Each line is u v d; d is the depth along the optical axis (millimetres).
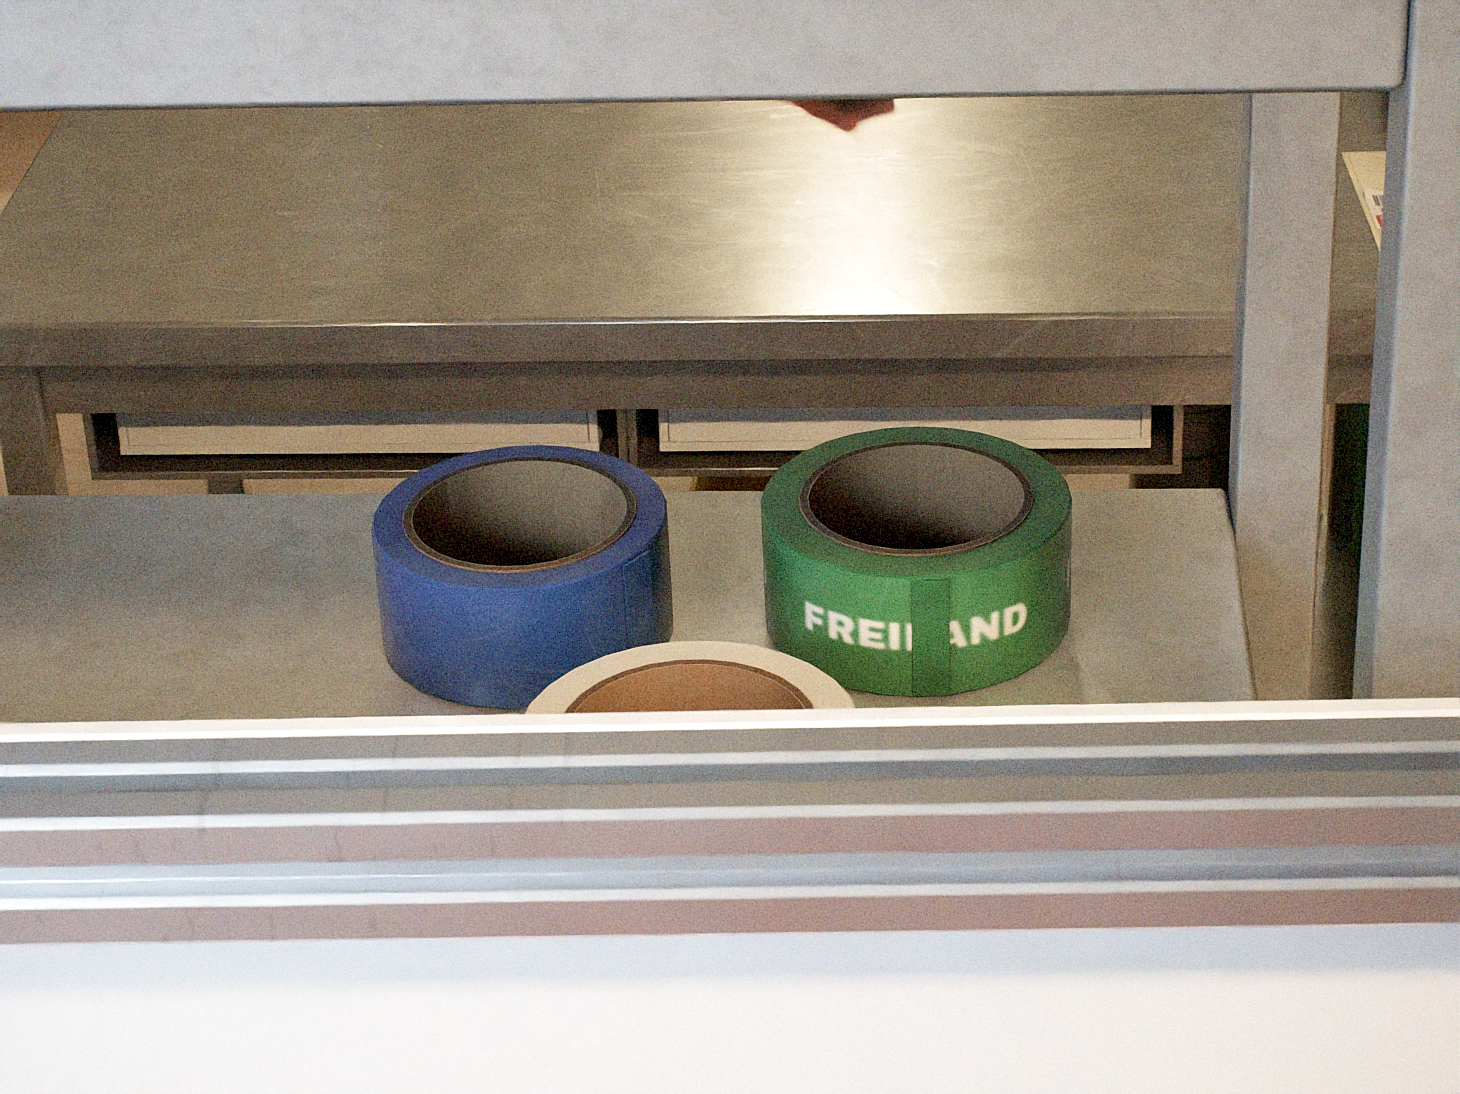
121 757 652
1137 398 2619
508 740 651
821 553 1138
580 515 1209
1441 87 744
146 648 1197
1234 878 633
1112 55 747
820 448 1204
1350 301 2542
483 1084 699
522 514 1215
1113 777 631
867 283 2606
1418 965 676
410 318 2585
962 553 1134
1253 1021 684
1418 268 766
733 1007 687
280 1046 696
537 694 1147
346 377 2655
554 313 2582
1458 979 677
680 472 2712
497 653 1139
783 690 1063
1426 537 801
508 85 760
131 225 2763
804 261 2646
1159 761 640
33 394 2669
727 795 631
